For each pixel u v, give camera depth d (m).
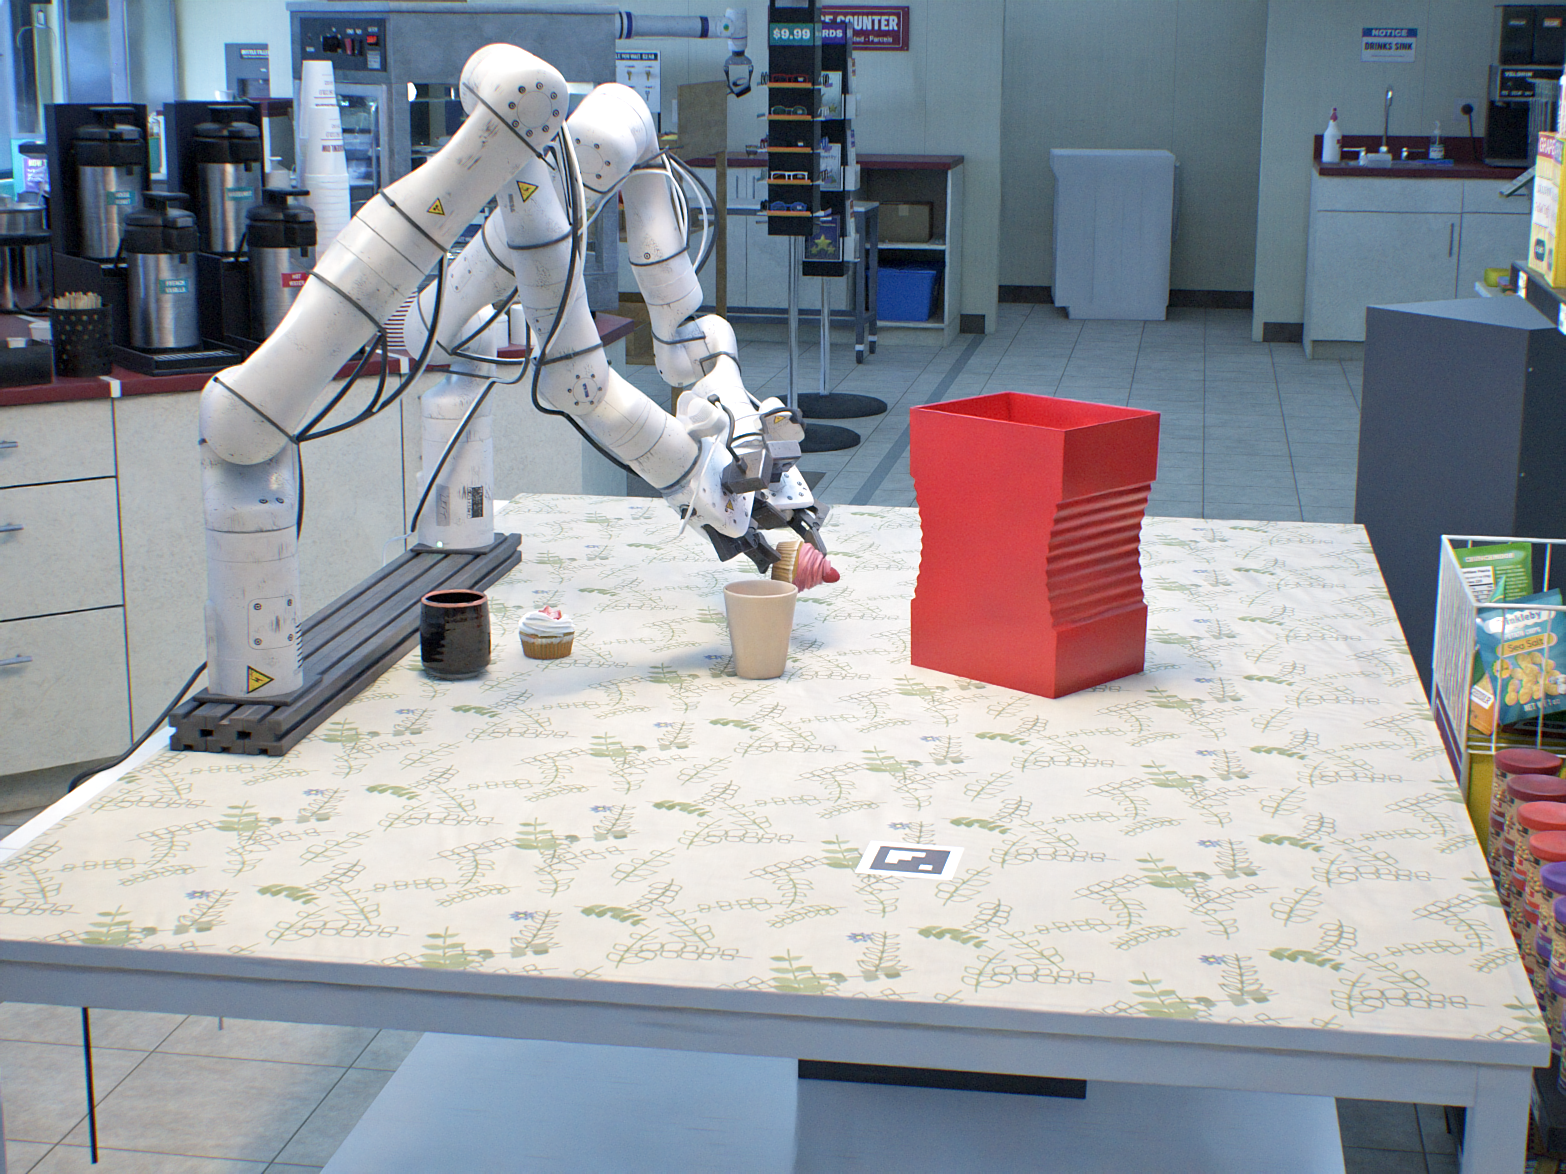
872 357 11.446
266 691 2.462
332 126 5.114
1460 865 2.134
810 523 2.880
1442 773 2.397
